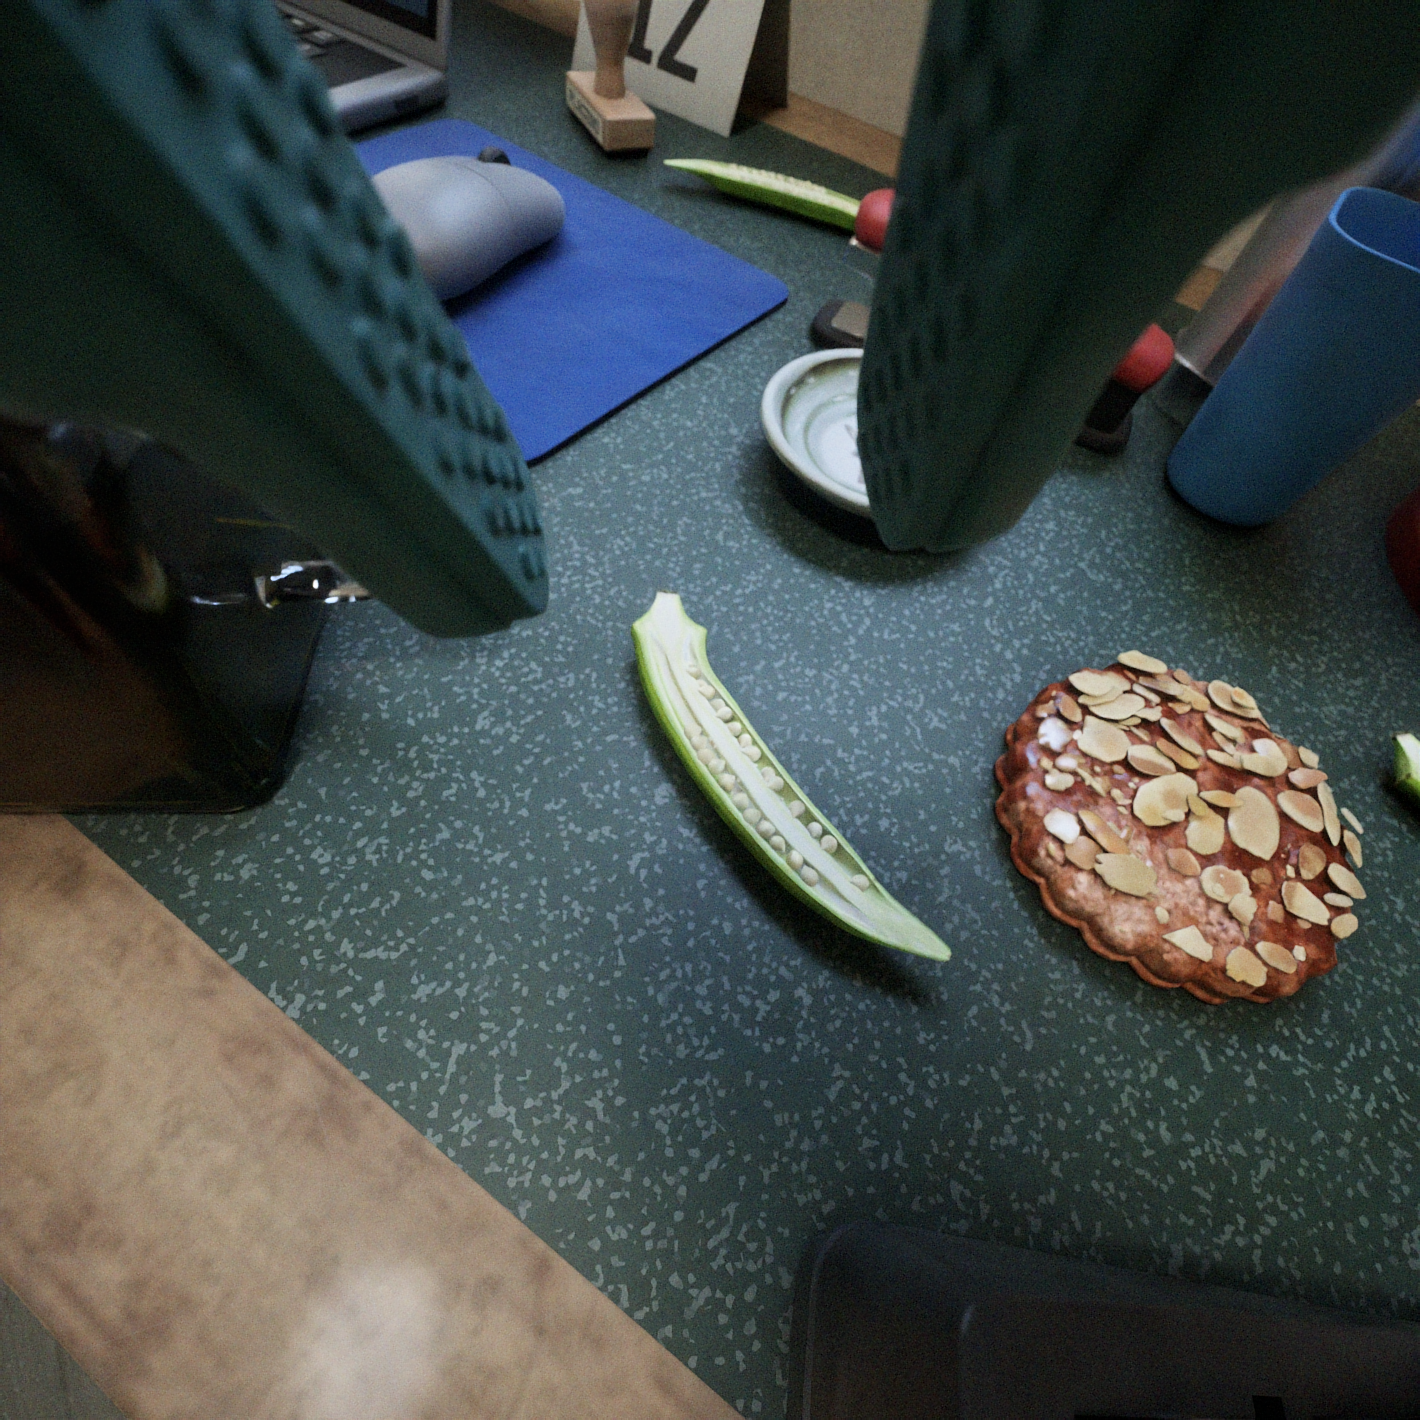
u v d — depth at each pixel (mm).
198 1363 129
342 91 373
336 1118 151
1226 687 231
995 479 51
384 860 181
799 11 481
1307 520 314
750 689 225
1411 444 361
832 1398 112
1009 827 207
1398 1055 190
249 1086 152
